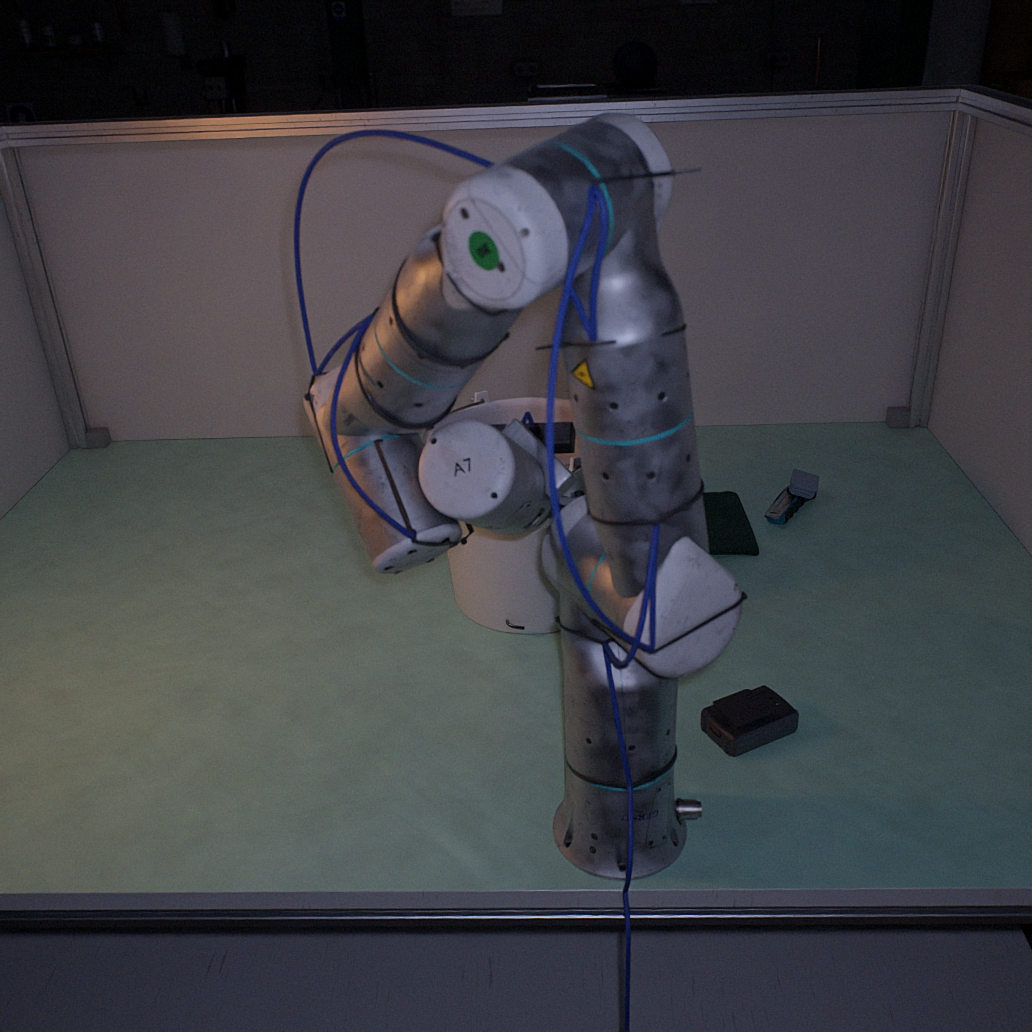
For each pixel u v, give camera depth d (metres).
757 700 1.361
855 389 2.228
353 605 1.689
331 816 1.267
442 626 1.624
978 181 1.925
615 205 0.759
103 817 1.281
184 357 2.237
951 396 2.081
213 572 1.801
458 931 1.827
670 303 0.817
